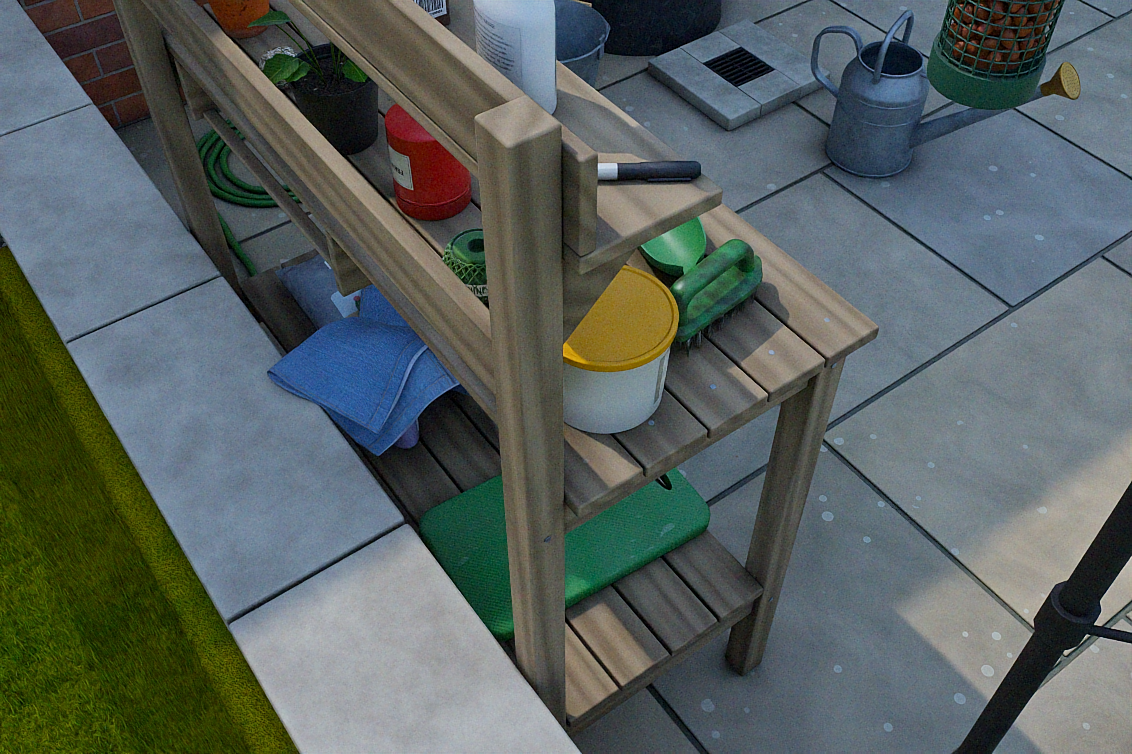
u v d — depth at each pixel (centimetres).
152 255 184.4
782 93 288.2
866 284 246.3
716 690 182.3
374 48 97.6
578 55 285.6
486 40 90.5
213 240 190.9
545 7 87.0
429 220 136.0
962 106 291.0
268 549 146.1
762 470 212.9
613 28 302.6
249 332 172.5
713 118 286.3
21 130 207.7
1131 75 300.4
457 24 104.8
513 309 85.9
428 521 166.8
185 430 159.6
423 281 104.5
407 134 127.7
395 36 92.6
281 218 261.8
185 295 178.1
